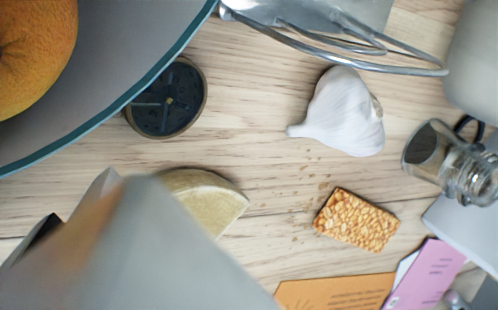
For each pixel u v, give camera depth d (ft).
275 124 1.228
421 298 2.281
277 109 1.208
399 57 1.381
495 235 1.730
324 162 1.406
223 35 1.025
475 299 6.865
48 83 0.535
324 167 1.416
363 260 1.804
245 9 1.009
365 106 1.124
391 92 1.433
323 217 1.476
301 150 1.327
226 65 1.064
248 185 1.274
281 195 1.366
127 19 0.658
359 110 1.114
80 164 0.974
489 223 1.762
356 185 1.550
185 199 1.053
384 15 1.248
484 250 1.723
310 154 1.355
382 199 1.679
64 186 0.976
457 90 1.501
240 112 1.147
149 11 0.653
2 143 0.593
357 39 1.253
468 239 1.771
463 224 1.808
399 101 1.476
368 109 1.138
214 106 1.097
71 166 0.965
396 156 1.605
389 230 1.700
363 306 1.980
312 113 1.184
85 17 0.670
